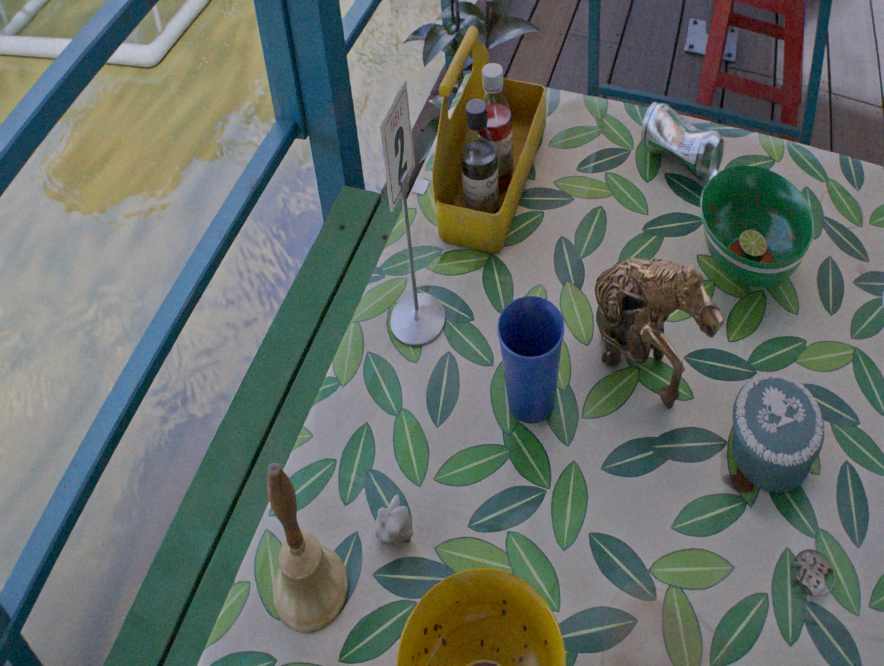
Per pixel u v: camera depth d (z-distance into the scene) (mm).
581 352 1025
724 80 2323
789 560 837
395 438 976
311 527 917
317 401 1017
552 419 972
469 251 1142
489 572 790
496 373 1018
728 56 2686
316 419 1001
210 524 1298
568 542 879
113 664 1168
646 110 1290
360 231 1655
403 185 949
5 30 4289
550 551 875
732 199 1105
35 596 1152
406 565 882
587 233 1142
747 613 810
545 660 773
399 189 946
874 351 980
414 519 913
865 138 2419
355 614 854
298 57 1633
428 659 791
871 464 889
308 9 1558
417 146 2460
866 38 2743
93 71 1124
